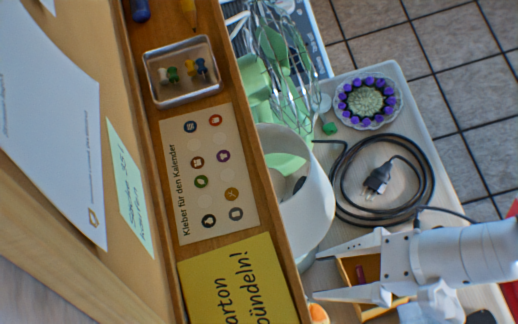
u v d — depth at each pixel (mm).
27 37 324
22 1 335
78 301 304
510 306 1485
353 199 1133
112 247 367
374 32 2099
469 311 1028
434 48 2042
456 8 2094
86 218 324
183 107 590
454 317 821
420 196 1114
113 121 468
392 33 2087
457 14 2084
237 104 584
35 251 250
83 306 311
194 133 575
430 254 821
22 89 293
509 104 1925
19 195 237
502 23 2047
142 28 635
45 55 341
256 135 558
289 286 505
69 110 347
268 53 1056
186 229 536
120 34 612
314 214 873
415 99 1973
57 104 335
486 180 1833
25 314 255
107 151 422
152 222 505
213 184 551
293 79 1427
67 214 302
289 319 486
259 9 1524
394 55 2050
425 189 1117
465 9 2088
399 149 1162
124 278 374
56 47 358
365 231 1105
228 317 492
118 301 325
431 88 1982
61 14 409
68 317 300
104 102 457
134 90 582
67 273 274
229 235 530
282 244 512
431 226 1094
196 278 509
